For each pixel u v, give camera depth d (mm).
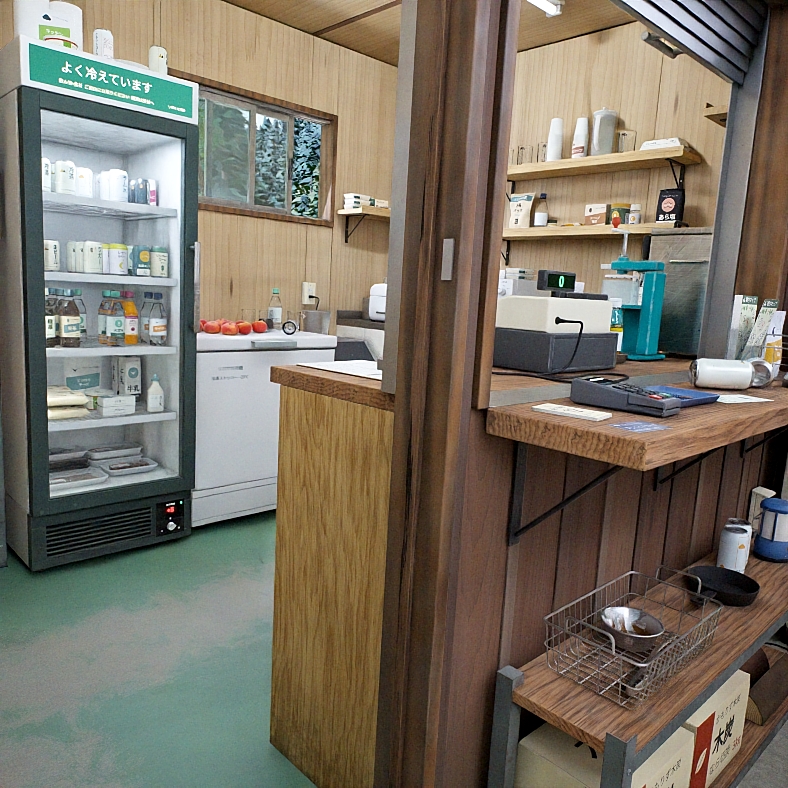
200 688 1767
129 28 2877
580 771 1165
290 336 3002
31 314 2168
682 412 1123
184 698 1721
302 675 1453
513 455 1163
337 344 3506
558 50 3426
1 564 2414
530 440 1003
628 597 1446
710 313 2144
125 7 2853
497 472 1137
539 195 3564
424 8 982
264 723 1641
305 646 1438
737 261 2032
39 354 2202
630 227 2996
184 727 1610
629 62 3159
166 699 1713
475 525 1116
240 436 2888
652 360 2169
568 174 3374
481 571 1148
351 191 3847
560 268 3500
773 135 1941
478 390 1044
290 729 1503
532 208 3601
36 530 2310
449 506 1033
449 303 984
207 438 2778
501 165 999
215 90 3201
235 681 1806
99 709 1659
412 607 1085
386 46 3633
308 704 1444
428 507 1043
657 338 2165
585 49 3317
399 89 1098
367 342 3671
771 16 1925
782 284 2035
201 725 1620
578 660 1167
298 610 1448
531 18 3166
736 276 2040
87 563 2492
